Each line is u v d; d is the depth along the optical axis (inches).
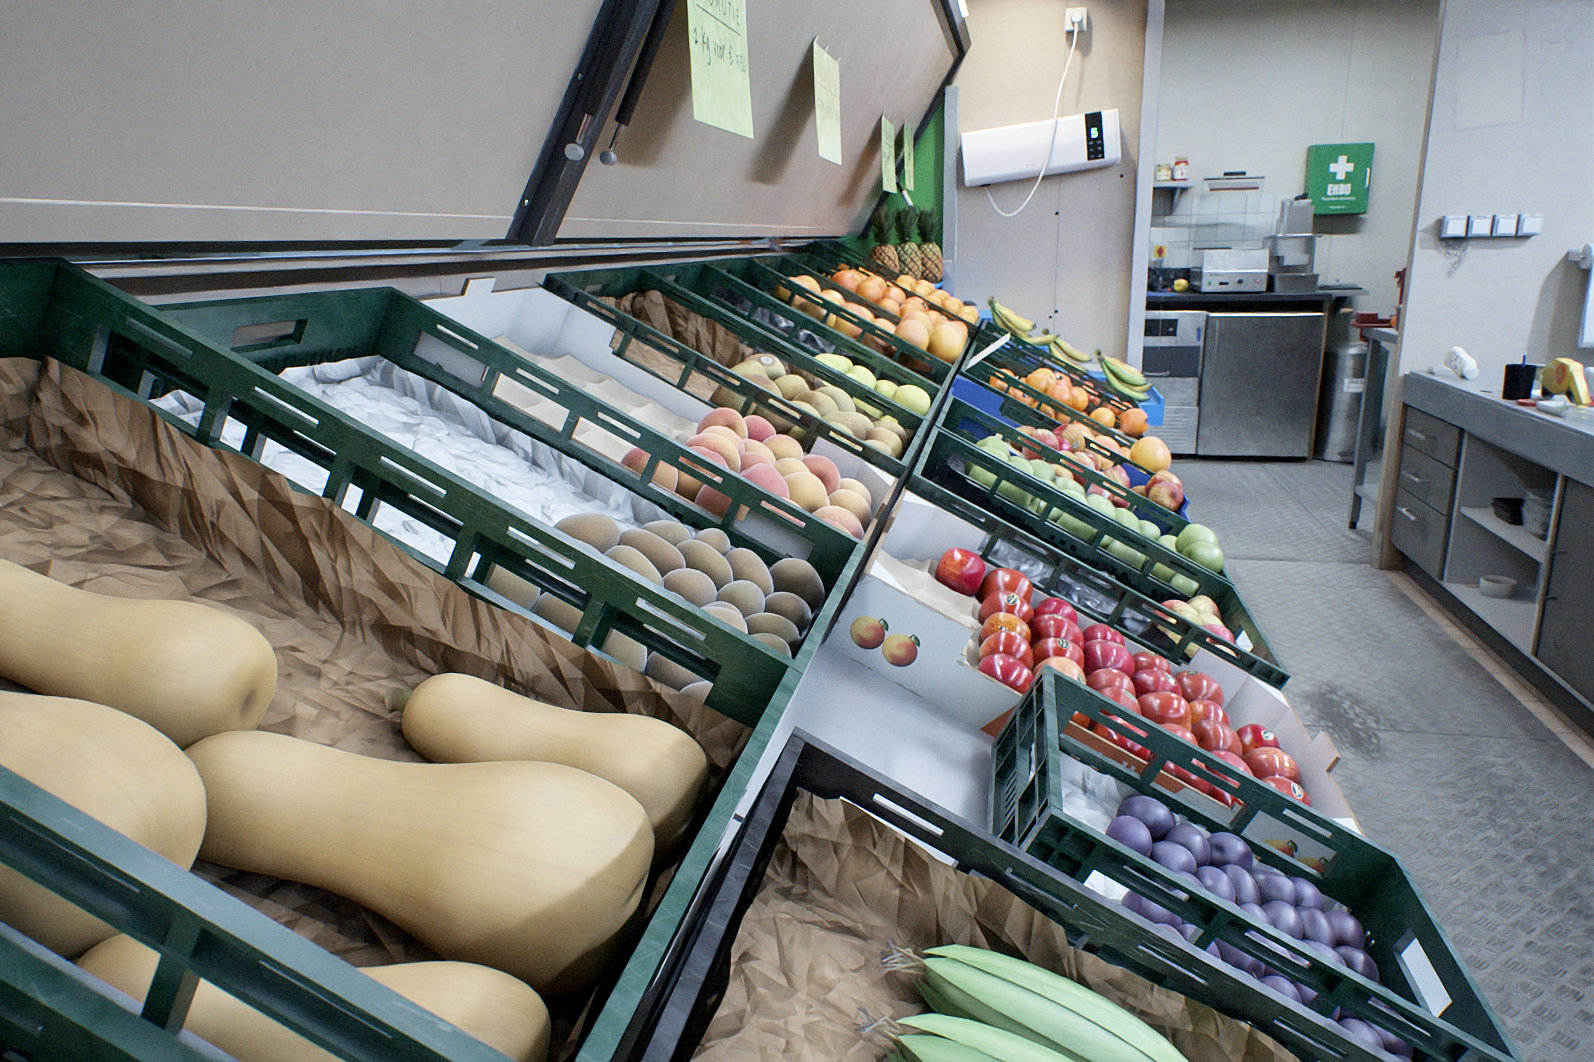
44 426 30.24
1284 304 252.08
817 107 83.27
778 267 121.01
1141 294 157.96
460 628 29.32
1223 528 187.53
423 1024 14.05
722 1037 23.68
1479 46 143.16
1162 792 42.34
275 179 34.08
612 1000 15.81
